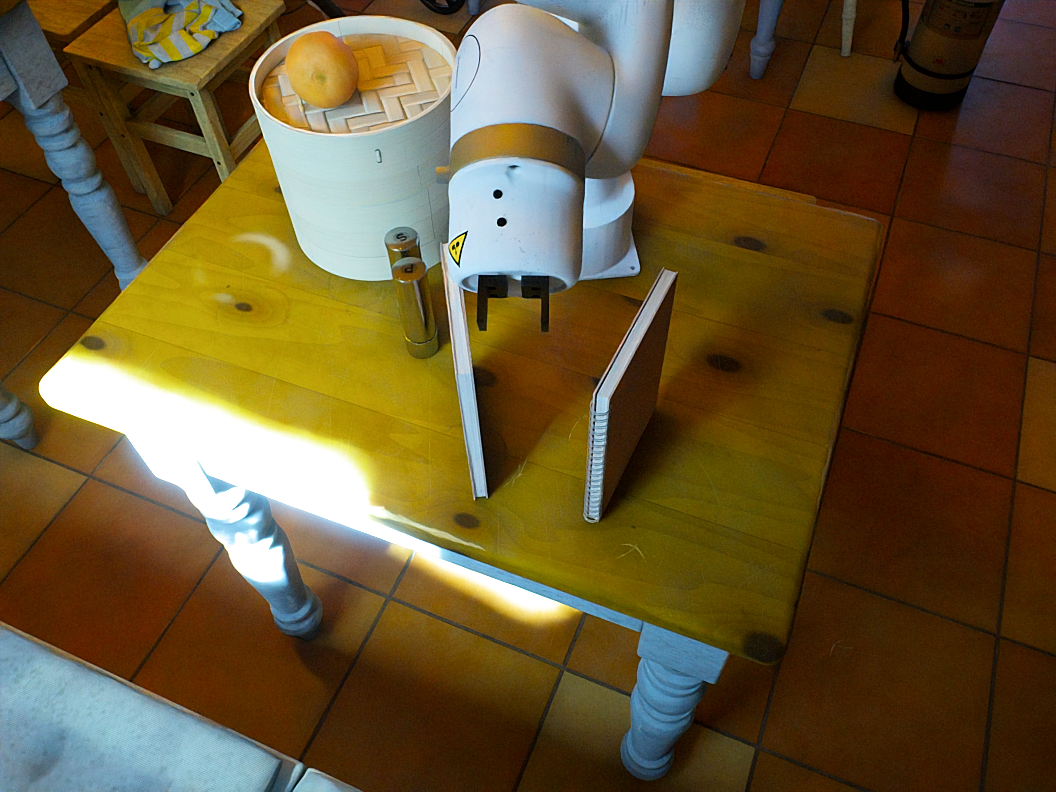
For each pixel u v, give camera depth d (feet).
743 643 2.297
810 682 4.697
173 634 4.918
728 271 3.090
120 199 7.138
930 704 4.618
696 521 2.500
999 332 6.137
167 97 6.650
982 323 6.190
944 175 7.145
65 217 7.018
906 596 4.980
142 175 6.686
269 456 2.657
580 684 4.711
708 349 2.879
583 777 4.430
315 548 5.222
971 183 7.081
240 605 5.015
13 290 6.548
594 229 2.887
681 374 2.818
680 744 4.517
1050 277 6.445
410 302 2.655
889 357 6.020
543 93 1.526
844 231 3.201
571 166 1.535
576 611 4.958
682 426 2.697
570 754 4.497
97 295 6.498
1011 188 7.036
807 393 2.765
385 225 2.894
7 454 5.663
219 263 3.156
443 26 8.595
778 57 8.185
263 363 2.875
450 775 4.447
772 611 2.335
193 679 4.763
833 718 4.583
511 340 2.916
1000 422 5.683
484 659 4.803
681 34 2.364
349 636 4.893
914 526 5.244
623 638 4.861
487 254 1.504
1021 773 4.407
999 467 5.480
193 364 2.877
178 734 2.943
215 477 3.303
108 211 5.570
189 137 6.158
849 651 4.795
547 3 1.675
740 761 4.463
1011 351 6.039
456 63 1.620
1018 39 8.294
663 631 2.701
